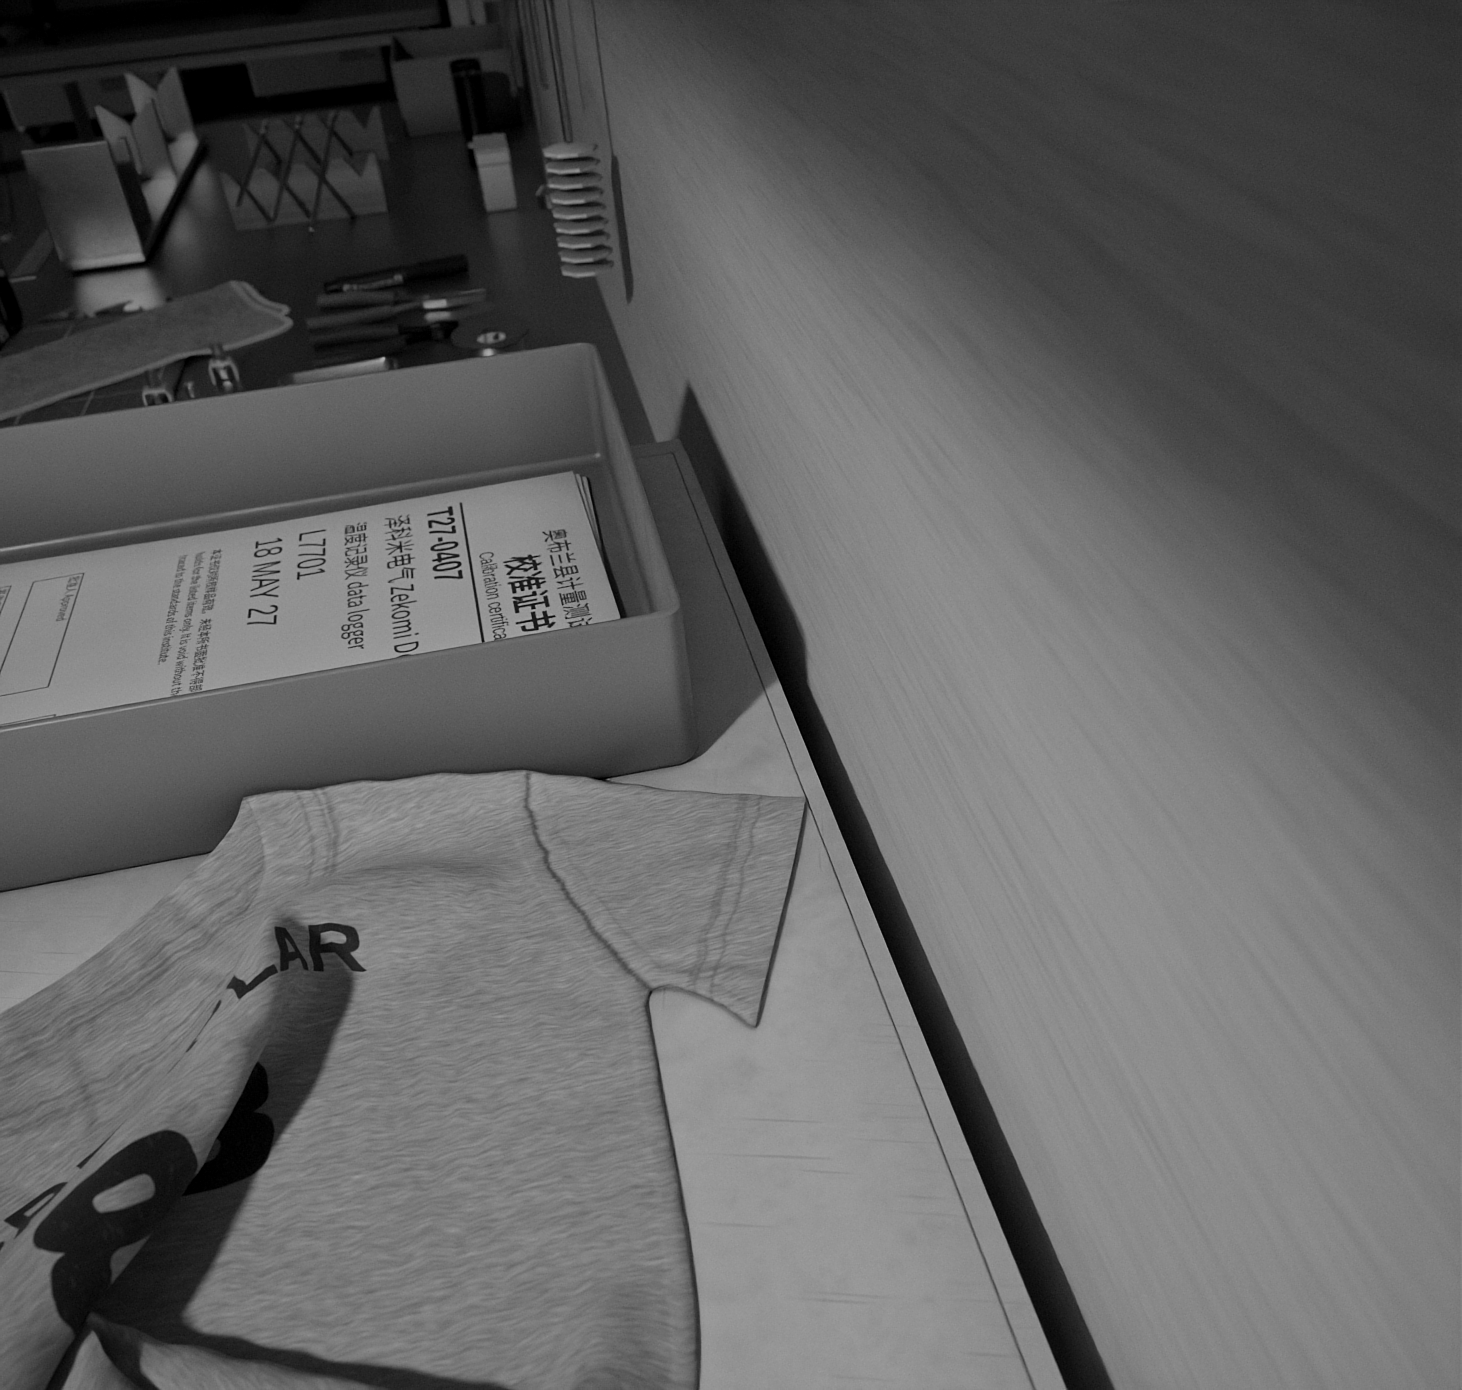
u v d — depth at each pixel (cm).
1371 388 14.6
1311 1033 18.5
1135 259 19.4
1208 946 21.3
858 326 35.5
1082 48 19.9
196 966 40.7
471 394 63.4
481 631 53.7
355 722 43.2
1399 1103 16.7
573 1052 36.8
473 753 44.8
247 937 41.0
